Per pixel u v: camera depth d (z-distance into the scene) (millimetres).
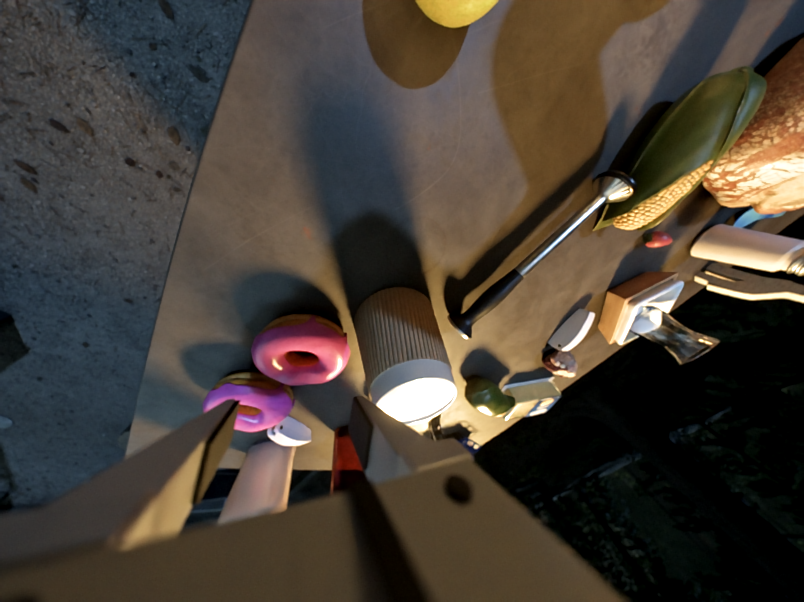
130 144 718
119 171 749
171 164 774
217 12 607
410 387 147
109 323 1046
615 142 191
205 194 144
